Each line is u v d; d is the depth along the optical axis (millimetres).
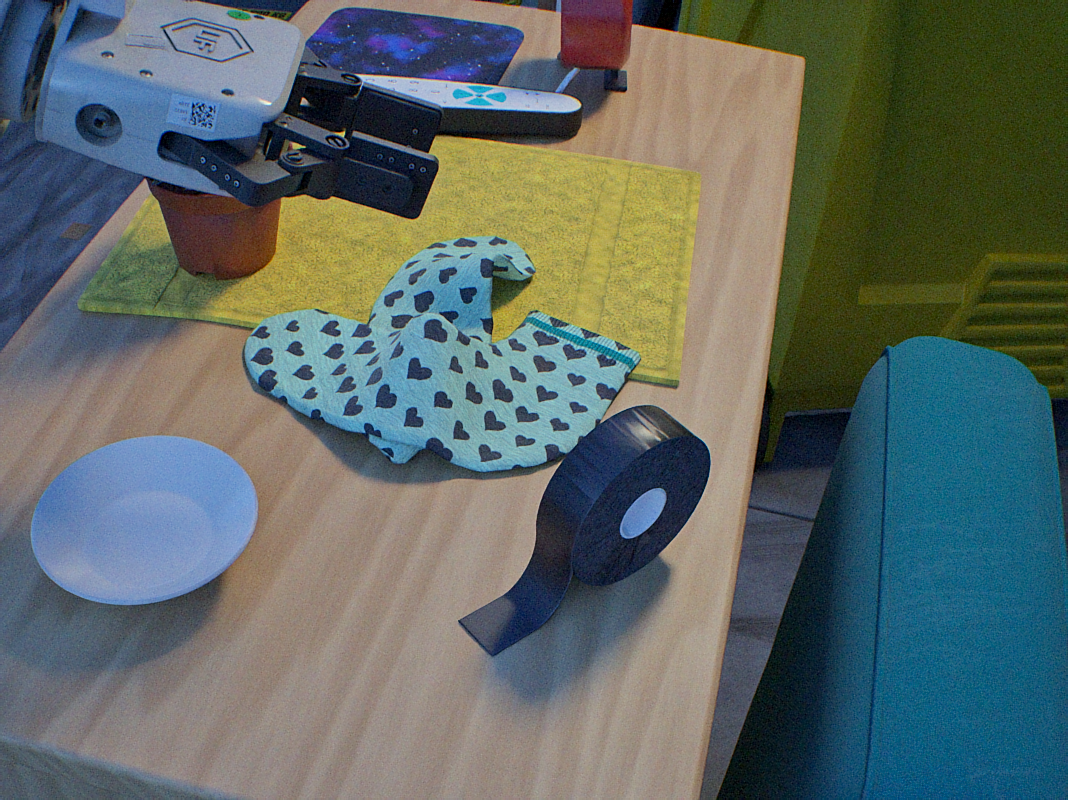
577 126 861
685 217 798
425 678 559
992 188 1621
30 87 500
